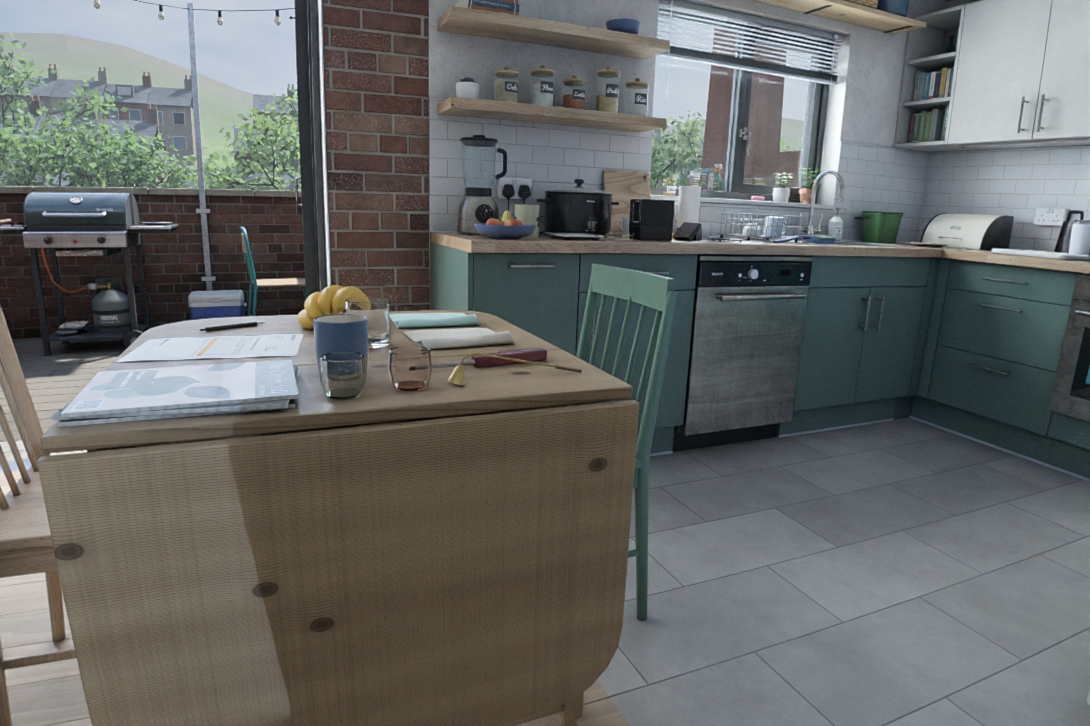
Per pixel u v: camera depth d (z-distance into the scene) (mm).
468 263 2160
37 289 3924
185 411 801
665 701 1354
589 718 1301
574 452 986
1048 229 3112
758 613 1670
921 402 3313
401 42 2441
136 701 806
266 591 843
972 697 1368
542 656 1056
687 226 2635
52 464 707
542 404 970
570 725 1213
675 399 2641
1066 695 1367
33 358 3961
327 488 845
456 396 939
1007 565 1922
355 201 2514
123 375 917
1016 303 2765
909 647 1539
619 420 1005
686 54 2972
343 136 2440
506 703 1049
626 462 1029
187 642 816
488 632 1001
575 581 1045
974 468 2699
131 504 752
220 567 812
